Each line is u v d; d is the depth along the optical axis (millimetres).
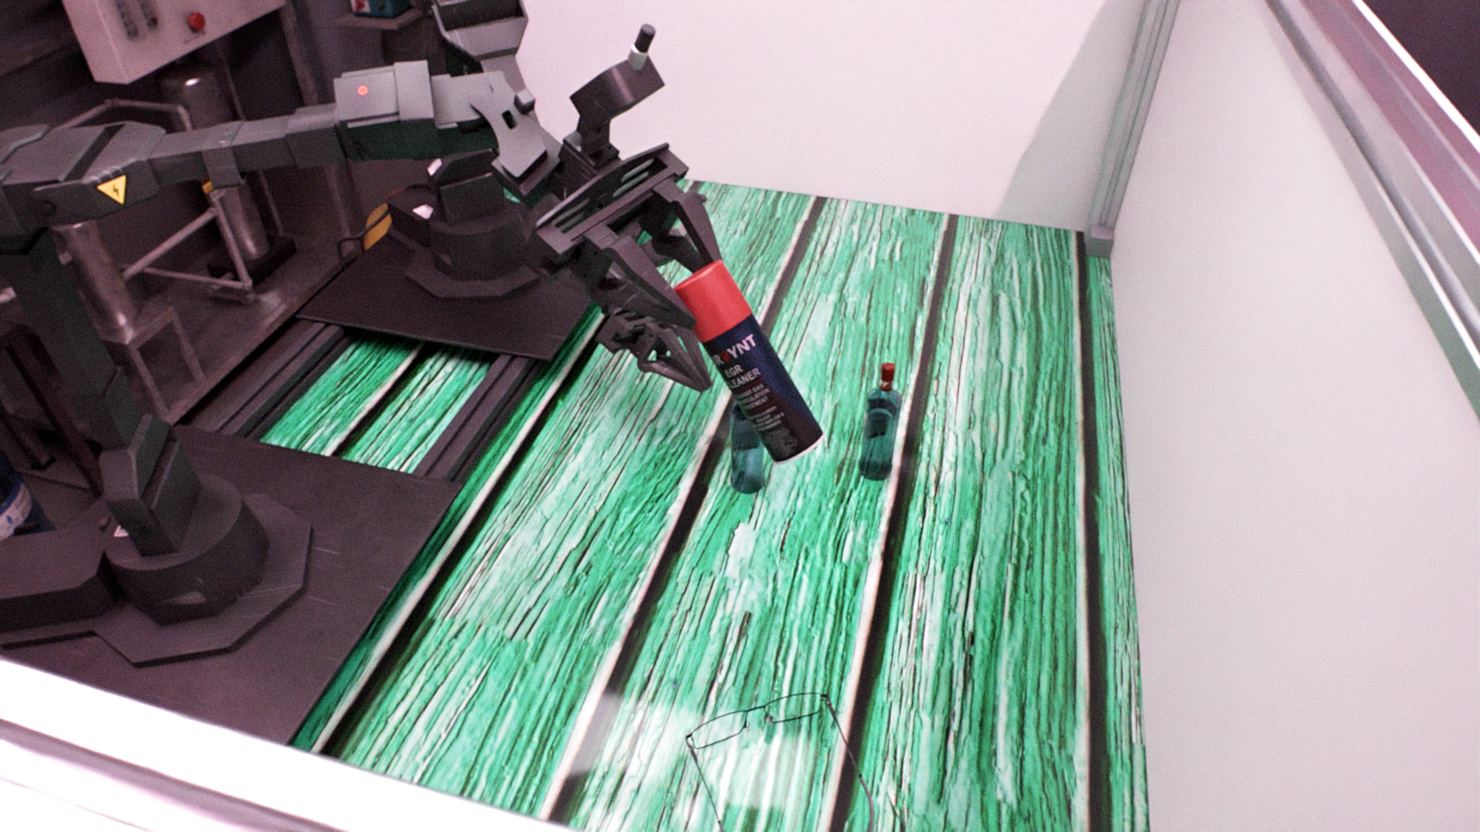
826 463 1102
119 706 204
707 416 1166
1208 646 711
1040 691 867
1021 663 891
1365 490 505
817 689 868
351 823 185
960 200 1552
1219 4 1016
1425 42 1857
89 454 2043
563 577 968
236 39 2593
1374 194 466
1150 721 822
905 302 1364
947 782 798
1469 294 363
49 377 2343
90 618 851
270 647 842
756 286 1394
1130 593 956
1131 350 1188
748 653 899
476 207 1277
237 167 629
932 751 820
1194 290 934
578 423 1154
